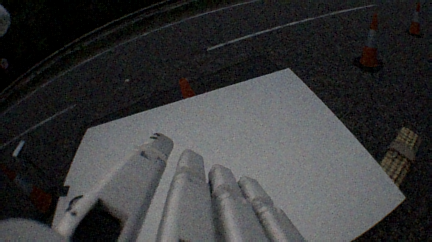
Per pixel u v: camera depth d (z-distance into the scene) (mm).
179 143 717
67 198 453
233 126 761
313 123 699
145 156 59
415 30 2841
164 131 789
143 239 375
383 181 425
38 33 10411
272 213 64
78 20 14736
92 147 729
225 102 906
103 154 687
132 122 873
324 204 427
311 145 615
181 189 50
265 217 62
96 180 557
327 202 430
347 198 422
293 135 669
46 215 781
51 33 12035
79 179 551
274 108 814
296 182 509
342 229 350
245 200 66
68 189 491
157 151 69
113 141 760
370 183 436
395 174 702
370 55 2107
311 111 757
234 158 625
